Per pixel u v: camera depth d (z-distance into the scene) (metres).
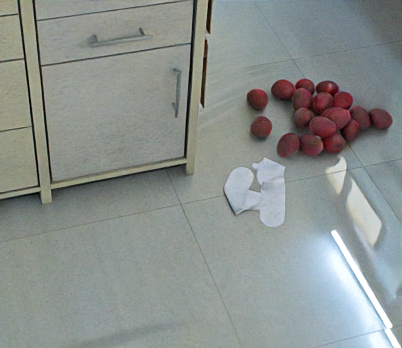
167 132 2.611
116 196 2.684
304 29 3.385
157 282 2.454
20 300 2.383
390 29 3.416
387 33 3.396
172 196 2.698
